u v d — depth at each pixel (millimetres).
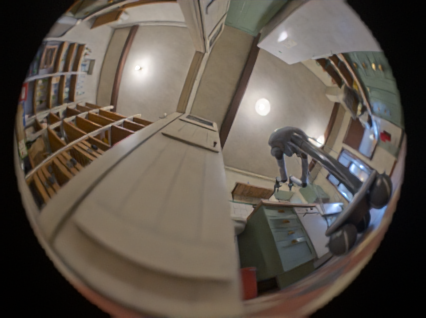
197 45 1259
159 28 1599
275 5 490
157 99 2230
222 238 311
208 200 454
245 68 1875
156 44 1761
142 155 548
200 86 2144
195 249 239
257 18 842
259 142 2561
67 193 186
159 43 1757
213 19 747
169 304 79
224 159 2727
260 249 736
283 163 1202
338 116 2186
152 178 446
